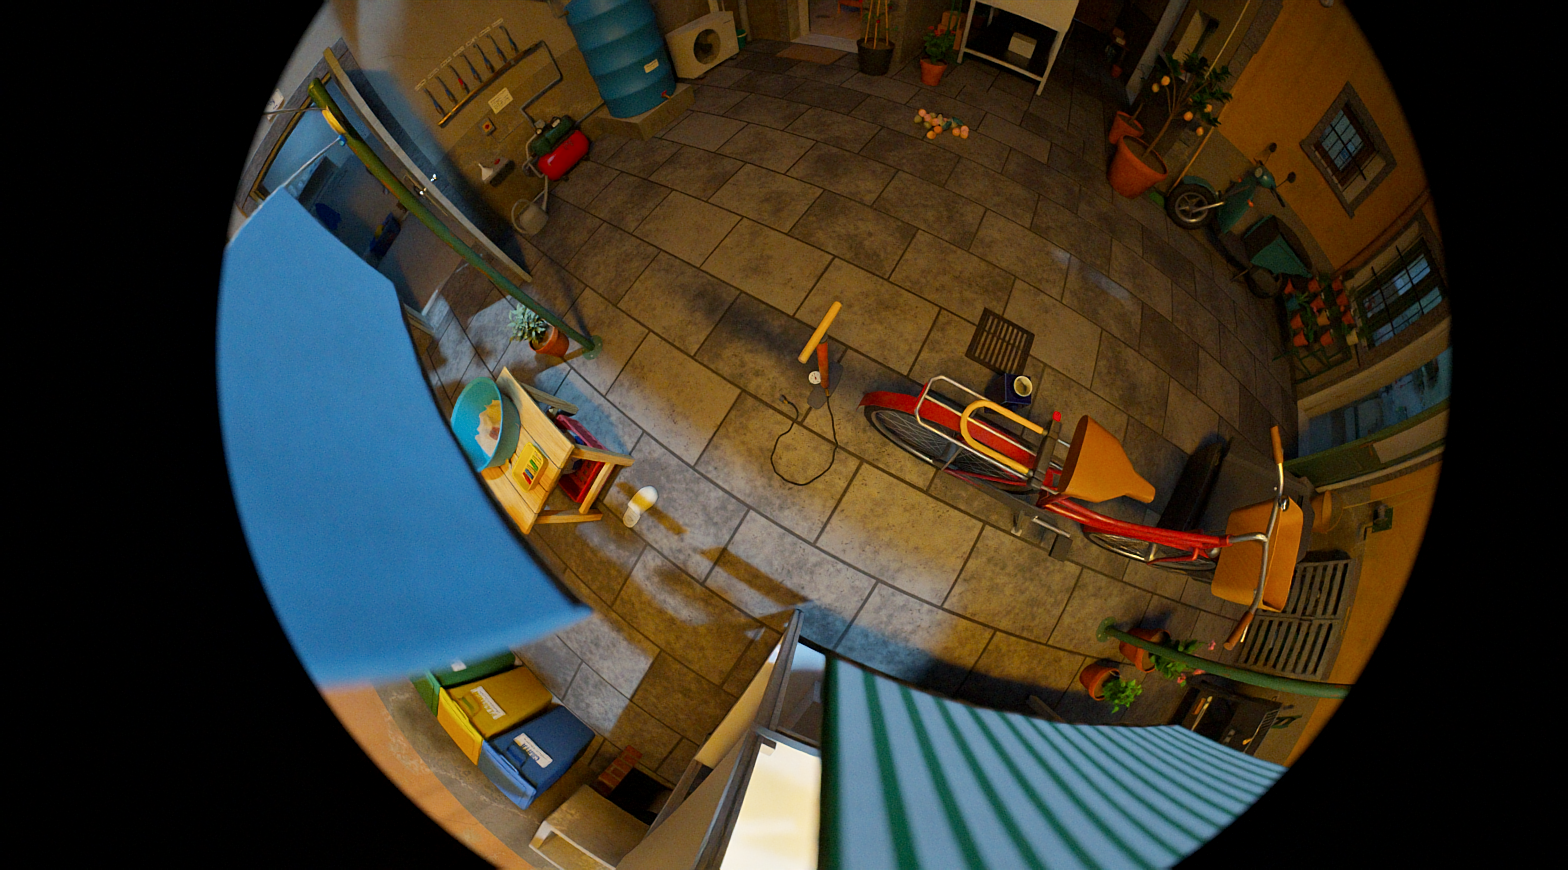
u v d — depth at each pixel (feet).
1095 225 6.649
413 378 0.414
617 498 4.573
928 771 0.284
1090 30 15.007
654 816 1.861
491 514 0.361
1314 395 4.090
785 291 5.866
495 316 5.781
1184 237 6.790
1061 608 3.896
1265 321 5.862
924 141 7.474
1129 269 6.210
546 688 3.060
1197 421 4.893
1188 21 4.488
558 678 3.212
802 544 4.428
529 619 0.249
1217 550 1.899
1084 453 2.014
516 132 5.623
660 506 4.567
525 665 3.180
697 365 5.383
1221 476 3.455
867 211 6.546
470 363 5.358
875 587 4.200
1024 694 3.351
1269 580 1.252
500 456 2.881
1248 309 5.986
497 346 5.508
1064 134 8.063
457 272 6.356
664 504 4.581
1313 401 4.123
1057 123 8.282
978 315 5.715
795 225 6.415
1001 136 7.726
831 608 4.083
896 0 7.133
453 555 0.225
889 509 4.608
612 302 5.839
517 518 2.852
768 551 4.382
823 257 6.123
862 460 4.872
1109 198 7.069
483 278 6.212
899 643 3.863
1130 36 10.543
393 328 0.434
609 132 7.970
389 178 1.305
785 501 4.651
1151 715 2.578
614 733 2.907
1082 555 4.195
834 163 7.088
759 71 8.996
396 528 0.165
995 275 6.027
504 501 2.909
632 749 2.772
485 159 5.217
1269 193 4.491
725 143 7.456
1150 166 6.103
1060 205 6.827
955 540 4.420
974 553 4.336
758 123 7.754
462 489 0.342
